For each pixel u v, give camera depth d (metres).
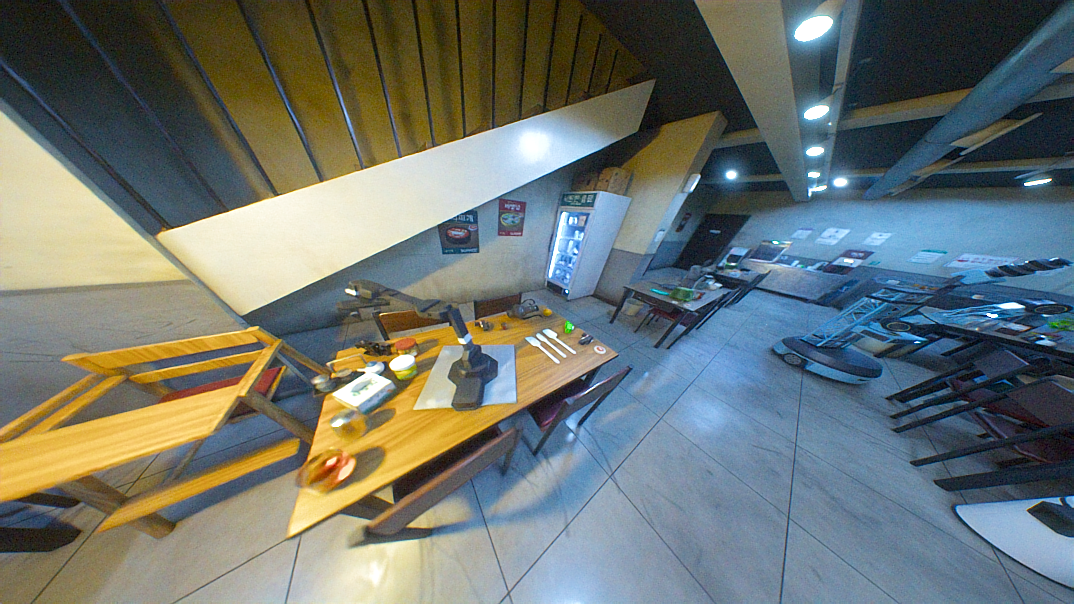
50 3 0.735
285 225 0.826
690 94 1.478
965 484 1.029
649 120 1.904
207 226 0.724
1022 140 1.640
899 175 2.056
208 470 0.707
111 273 0.654
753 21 0.731
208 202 1.155
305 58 1.062
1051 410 0.928
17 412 0.710
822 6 0.647
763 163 2.738
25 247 0.559
